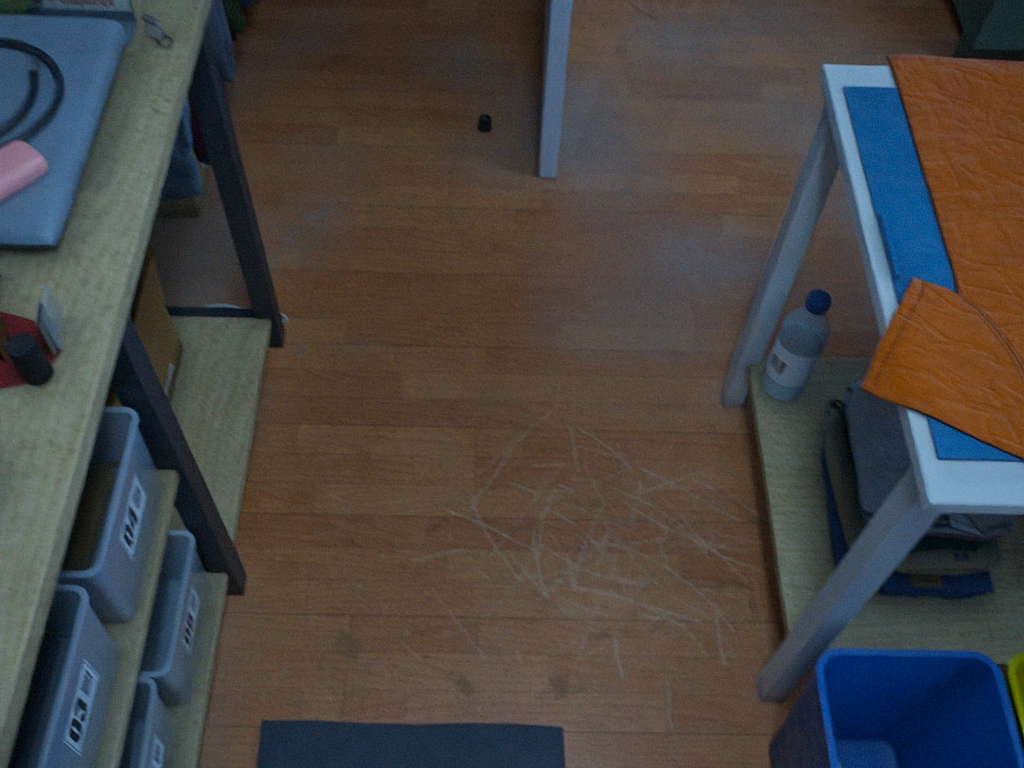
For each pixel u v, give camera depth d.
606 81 2.564
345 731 1.668
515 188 2.353
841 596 1.336
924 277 1.211
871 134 1.344
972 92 1.388
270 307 1.976
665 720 1.695
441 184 2.353
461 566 1.836
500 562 1.842
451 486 1.924
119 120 1.225
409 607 1.791
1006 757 1.348
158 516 1.380
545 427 2.001
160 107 1.239
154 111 1.235
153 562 1.343
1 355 1.031
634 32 2.673
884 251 1.236
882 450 1.643
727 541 1.877
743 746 1.676
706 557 1.859
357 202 2.315
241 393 1.906
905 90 1.389
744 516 1.907
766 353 2.115
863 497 1.597
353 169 2.372
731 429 2.011
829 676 1.457
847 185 1.318
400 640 1.758
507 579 1.825
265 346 1.968
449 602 1.798
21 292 1.079
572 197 2.342
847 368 1.915
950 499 1.053
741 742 1.679
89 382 1.019
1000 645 1.626
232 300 2.152
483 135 2.446
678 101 2.531
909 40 2.686
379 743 1.658
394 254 2.234
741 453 1.981
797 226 1.599
